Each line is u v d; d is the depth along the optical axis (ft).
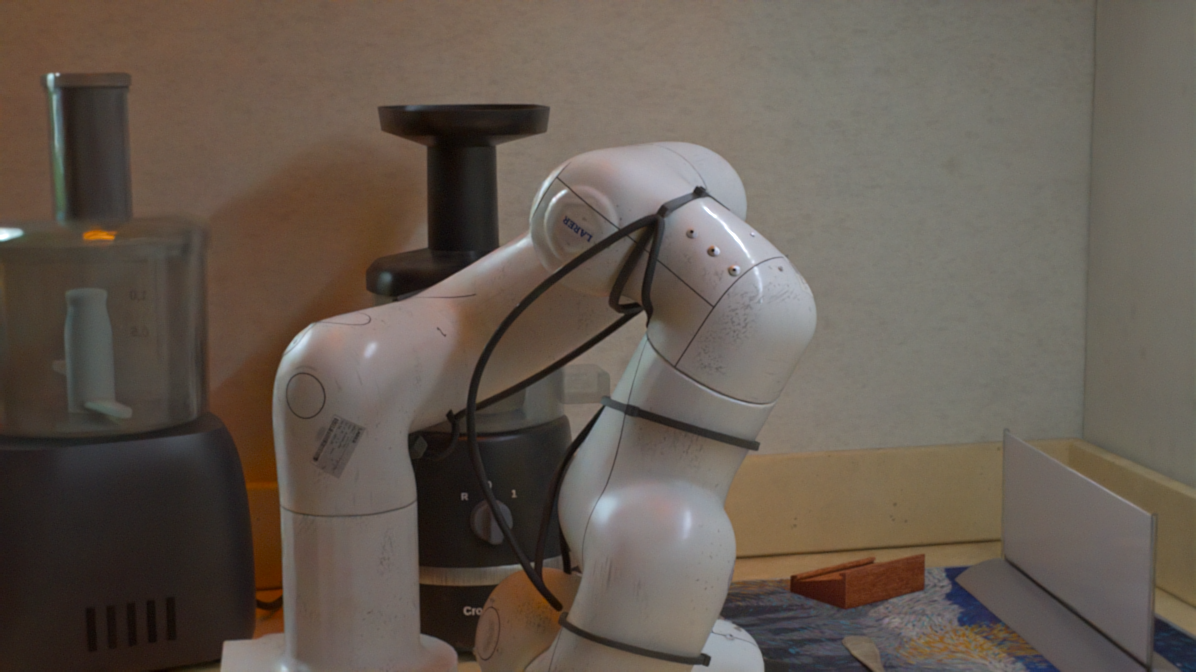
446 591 4.614
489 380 3.911
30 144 5.034
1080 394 5.792
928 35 5.519
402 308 3.817
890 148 5.545
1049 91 5.624
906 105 5.536
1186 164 5.124
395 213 5.267
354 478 3.599
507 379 3.924
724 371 3.233
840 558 5.562
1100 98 5.586
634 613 3.241
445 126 4.468
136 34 5.050
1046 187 5.668
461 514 4.597
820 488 5.579
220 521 4.563
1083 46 5.626
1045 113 5.632
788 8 5.418
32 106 5.021
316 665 3.665
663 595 3.233
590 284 3.324
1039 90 5.617
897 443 5.688
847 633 4.844
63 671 4.426
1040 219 5.679
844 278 5.575
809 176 5.506
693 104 5.401
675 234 3.247
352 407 3.572
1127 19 5.408
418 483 4.622
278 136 5.168
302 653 3.680
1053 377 5.764
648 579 3.226
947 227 5.620
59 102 5.034
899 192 5.571
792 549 5.589
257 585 5.266
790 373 3.309
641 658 3.283
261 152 5.165
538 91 5.301
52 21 5.000
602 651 3.265
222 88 5.118
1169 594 5.175
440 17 5.213
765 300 3.207
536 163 5.330
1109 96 5.532
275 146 5.170
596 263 3.296
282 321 5.245
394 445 3.632
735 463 3.354
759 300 3.205
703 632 3.315
